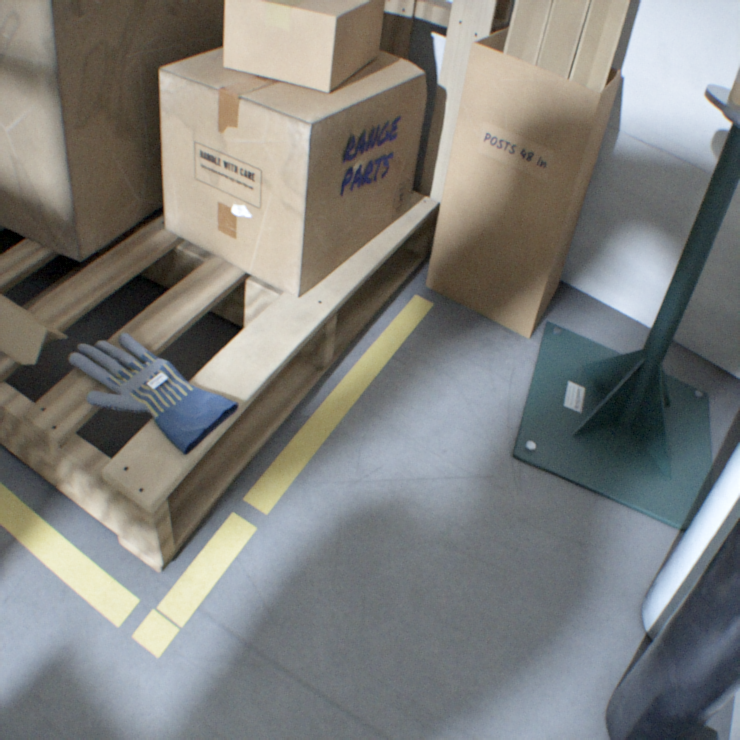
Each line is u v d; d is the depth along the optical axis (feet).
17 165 3.417
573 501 3.843
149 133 3.796
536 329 4.913
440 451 3.892
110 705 2.552
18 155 3.365
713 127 4.200
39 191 3.460
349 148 3.552
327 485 3.565
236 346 3.439
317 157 3.297
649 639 3.308
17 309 3.056
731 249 4.611
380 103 3.655
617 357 4.333
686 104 4.208
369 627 3.067
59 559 2.925
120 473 2.763
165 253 3.964
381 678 2.911
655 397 4.078
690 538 2.973
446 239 4.679
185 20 3.655
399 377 4.246
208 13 3.831
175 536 3.103
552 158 3.981
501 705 2.931
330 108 3.279
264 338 3.522
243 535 3.249
